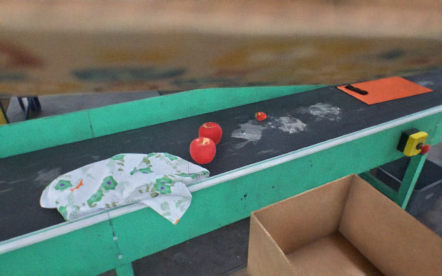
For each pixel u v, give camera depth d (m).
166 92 3.372
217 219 0.875
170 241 0.829
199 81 0.168
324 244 0.762
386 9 0.222
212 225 0.877
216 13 0.050
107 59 0.078
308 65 0.118
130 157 0.864
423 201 1.706
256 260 0.629
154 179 0.720
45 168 0.892
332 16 0.058
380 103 1.277
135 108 1.074
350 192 0.729
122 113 1.061
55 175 0.863
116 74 0.111
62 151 0.968
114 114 1.049
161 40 0.059
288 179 0.939
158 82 0.158
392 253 0.654
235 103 1.262
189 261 1.518
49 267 0.689
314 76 0.180
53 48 0.061
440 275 0.562
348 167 1.063
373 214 0.678
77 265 0.723
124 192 0.699
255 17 0.053
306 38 0.065
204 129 0.958
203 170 0.841
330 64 0.119
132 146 0.993
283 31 0.057
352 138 0.973
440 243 0.548
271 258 0.560
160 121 1.142
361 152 1.056
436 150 2.372
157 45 0.063
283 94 1.359
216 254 1.553
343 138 0.970
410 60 0.122
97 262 0.746
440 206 1.846
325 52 0.087
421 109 1.227
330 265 0.710
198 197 0.800
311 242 0.765
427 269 0.584
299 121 1.141
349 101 1.295
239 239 1.635
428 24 0.067
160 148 0.983
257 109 1.229
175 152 0.963
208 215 0.850
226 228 1.700
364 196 0.691
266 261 0.583
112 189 0.764
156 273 1.461
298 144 1.003
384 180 1.754
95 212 0.724
